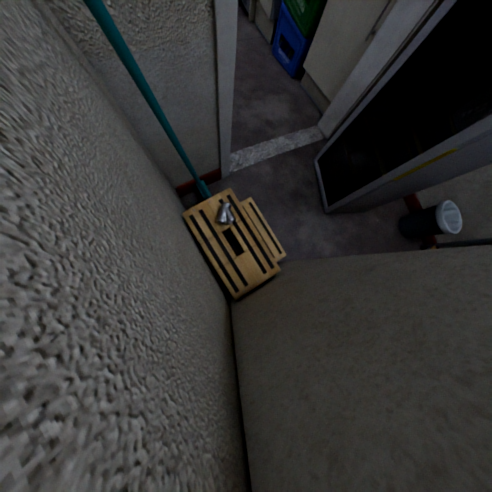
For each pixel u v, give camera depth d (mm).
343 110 903
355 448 66
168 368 81
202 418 80
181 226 416
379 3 603
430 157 424
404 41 552
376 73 652
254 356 194
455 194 910
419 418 64
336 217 1100
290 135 1090
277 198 1033
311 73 985
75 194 74
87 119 126
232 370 183
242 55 1097
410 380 80
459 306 99
